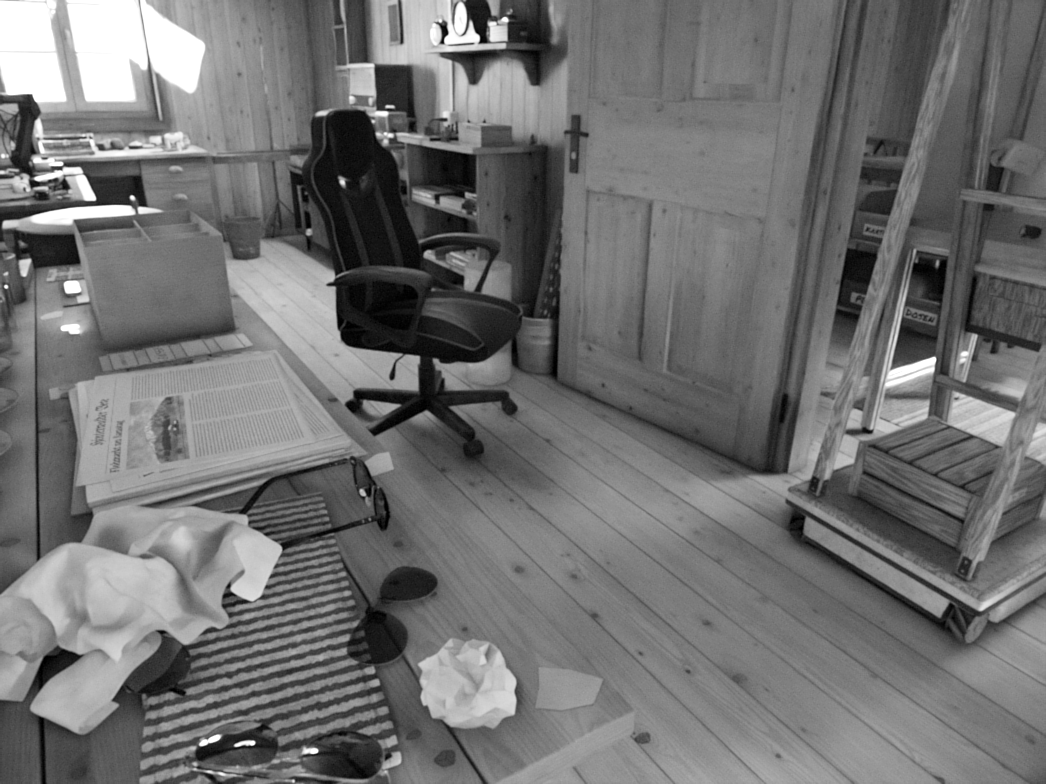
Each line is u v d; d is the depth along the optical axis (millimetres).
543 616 670
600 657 1658
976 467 1820
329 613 664
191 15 5141
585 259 2864
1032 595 1758
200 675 593
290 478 896
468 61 3598
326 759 490
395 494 864
